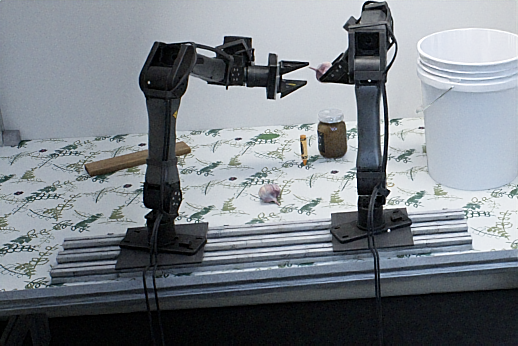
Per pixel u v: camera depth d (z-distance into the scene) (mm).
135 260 2208
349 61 2266
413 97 3064
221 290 2264
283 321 3317
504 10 3005
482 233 2416
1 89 2824
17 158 2779
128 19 2811
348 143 2902
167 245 2246
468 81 2486
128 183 2643
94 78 2860
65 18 2778
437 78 2511
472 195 2603
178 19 2837
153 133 2199
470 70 2473
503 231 2426
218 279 2238
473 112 2524
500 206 2547
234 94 2955
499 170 2623
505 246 2359
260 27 2889
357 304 3417
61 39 2799
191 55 2221
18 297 2167
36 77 2829
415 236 2374
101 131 2926
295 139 2924
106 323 3294
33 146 2855
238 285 2276
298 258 2272
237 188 2624
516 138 2632
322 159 2798
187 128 2971
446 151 2596
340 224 2352
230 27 2873
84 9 2778
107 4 2784
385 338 3235
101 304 2221
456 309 3396
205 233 2325
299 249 2279
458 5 2972
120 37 2827
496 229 2435
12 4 2737
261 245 2308
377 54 2543
